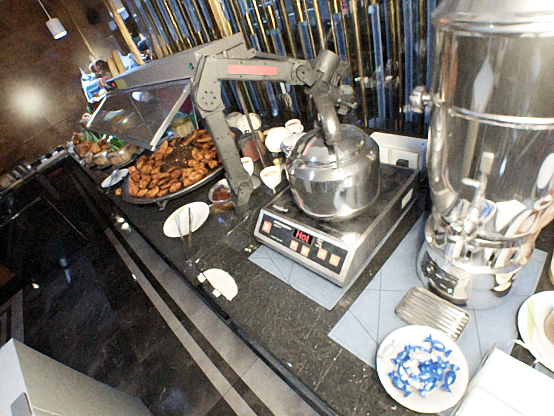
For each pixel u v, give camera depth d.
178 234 0.860
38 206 2.489
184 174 1.047
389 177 0.705
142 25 1.867
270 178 0.866
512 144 0.264
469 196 0.303
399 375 0.428
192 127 1.457
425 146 0.753
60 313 2.257
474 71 0.249
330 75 0.679
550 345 0.401
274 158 0.918
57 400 0.799
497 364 0.396
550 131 0.236
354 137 0.556
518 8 0.191
